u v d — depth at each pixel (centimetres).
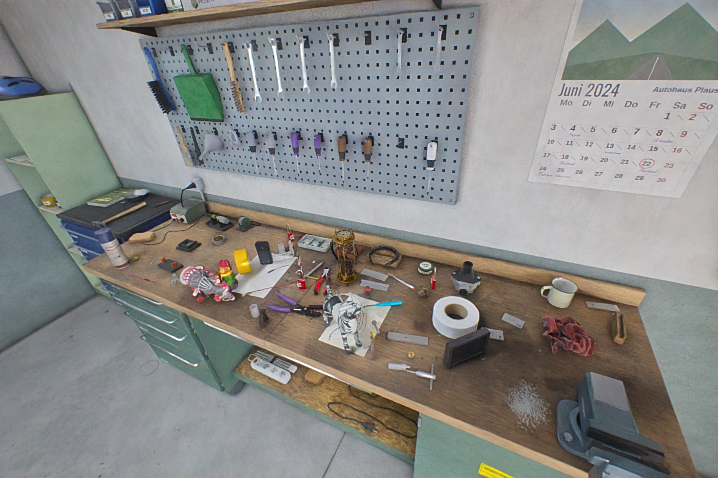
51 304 247.0
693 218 94.4
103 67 175.3
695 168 88.2
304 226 167.6
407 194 130.0
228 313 121.1
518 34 89.9
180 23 134.9
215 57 136.2
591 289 117.0
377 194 139.6
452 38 95.1
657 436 77.1
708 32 74.4
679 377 122.6
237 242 165.5
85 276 264.2
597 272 115.3
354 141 127.9
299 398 163.6
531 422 81.4
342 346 104.9
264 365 177.5
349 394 164.0
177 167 193.7
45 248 236.9
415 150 118.6
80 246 205.7
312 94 125.2
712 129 82.6
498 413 83.8
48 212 231.9
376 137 122.8
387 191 133.5
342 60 113.0
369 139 120.3
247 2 100.4
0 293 219.6
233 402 183.9
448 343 91.5
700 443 133.9
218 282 125.4
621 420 69.5
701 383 120.0
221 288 124.3
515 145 105.2
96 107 198.0
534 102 96.7
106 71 176.0
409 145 118.7
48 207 224.0
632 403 84.1
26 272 229.8
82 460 161.6
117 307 259.3
